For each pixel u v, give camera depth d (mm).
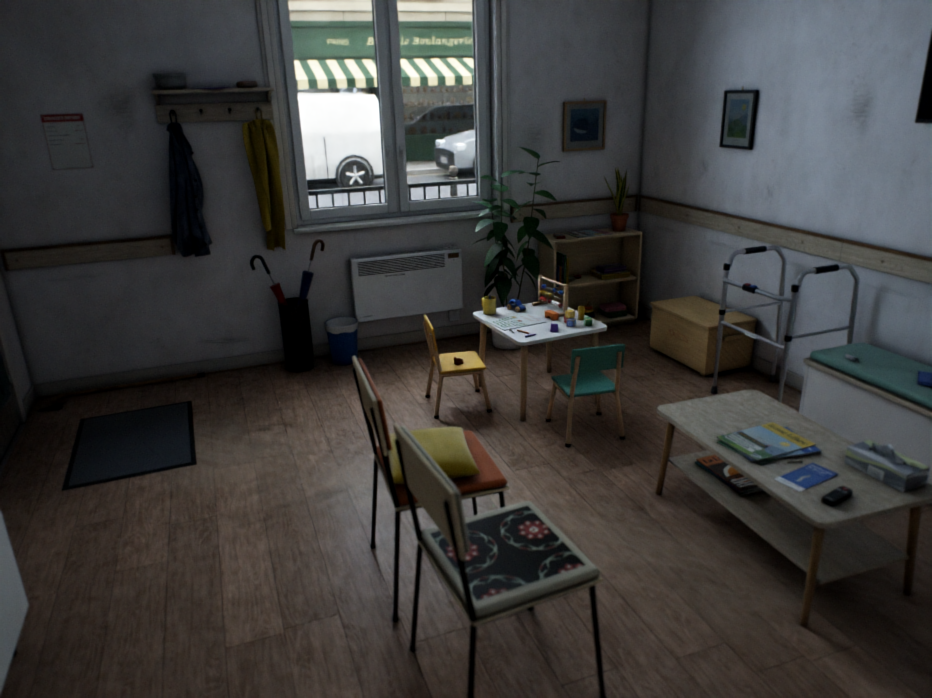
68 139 4008
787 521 2651
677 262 5099
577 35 4849
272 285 4518
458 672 2230
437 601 2542
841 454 2609
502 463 3465
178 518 3089
